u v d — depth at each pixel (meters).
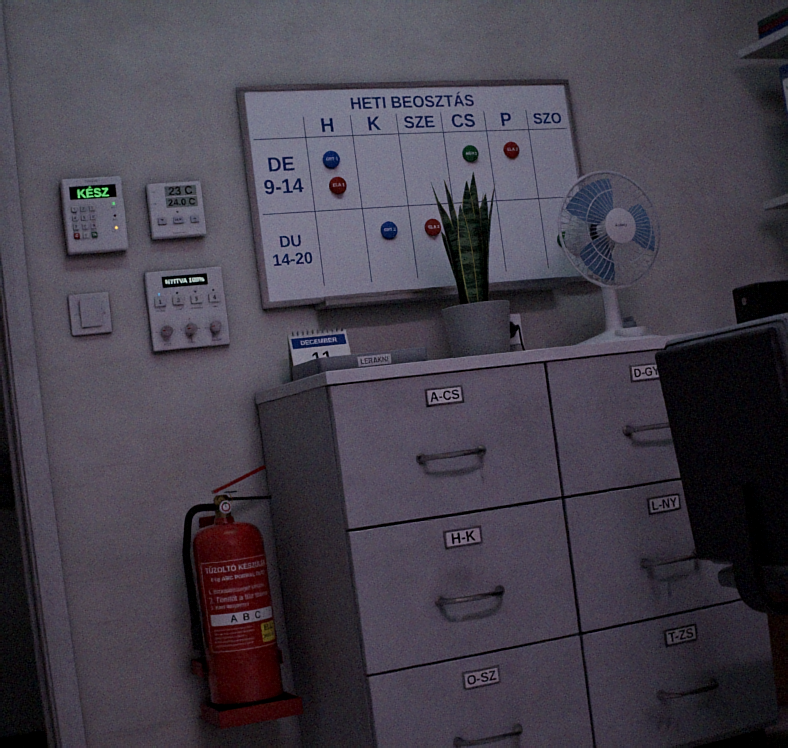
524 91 3.397
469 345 3.030
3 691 3.972
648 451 2.898
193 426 3.022
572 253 3.279
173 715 2.941
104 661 2.898
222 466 3.038
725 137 3.630
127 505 2.951
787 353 2.286
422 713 2.653
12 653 3.994
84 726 2.868
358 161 3.214
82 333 2.942
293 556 2.949
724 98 3.642
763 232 3.645
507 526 2.759
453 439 2.734
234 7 3.152
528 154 3.383
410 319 3.239
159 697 2.934
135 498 2.959
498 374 2.785
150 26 3.073
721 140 3.624
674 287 3.521
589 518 2.830
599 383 2.870
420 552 2.685
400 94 3.271
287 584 3.007
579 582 2.807
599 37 3.513
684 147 3.577
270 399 2.971
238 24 3.152
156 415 2.994
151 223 3.012
